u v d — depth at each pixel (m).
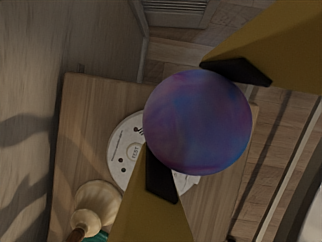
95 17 0.384
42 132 0.281
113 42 0.520
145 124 0.055
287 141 1.058
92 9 0.364
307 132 0.848
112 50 0.524
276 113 1.044
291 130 1.049
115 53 0.554
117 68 0.599
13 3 0.200
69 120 0.286
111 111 0.280
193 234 0.296
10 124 0.217
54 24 0.262
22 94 0.228
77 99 0.281
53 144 0.317
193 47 1.029
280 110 1.041
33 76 0.241
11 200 0.243
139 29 0.815
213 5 0.736
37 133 0.270
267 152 1.072
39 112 0.266
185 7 0.790
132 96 0.276
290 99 1.030
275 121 1.049
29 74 0.233
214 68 0.058
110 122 0.282
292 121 1.044
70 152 0.291
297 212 0.370
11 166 0.231
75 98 0.281
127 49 0.679
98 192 0.277
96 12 0.383
